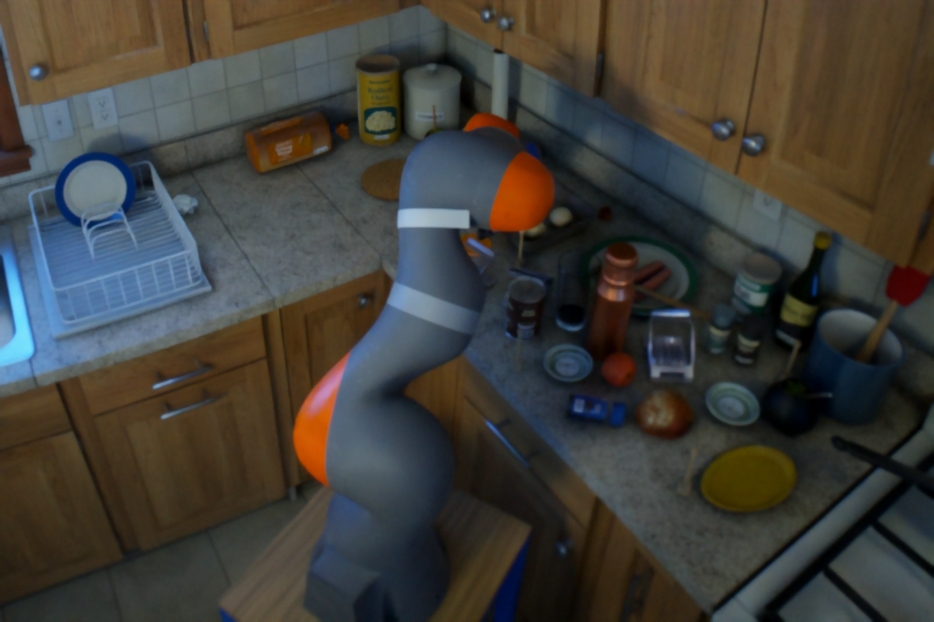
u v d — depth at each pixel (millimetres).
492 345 1401
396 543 934
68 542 1639
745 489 999
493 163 1028
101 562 1705
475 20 1702
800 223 1288
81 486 1597
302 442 979
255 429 1764
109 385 1538
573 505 1192
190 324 1549
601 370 1292
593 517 1157
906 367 1107
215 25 1708
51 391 1482
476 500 1203
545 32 1486
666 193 1628
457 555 1105
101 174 1852
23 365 1448
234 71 2128
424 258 1009
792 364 1209
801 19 933
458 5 1755
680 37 1155
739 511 974
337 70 2271
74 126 1978
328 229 1828
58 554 1639
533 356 1356
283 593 1074
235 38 1739
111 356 1481
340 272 1671
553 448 1177
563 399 1244
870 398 1043
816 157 942
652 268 1501
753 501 979
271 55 2162
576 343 1369
